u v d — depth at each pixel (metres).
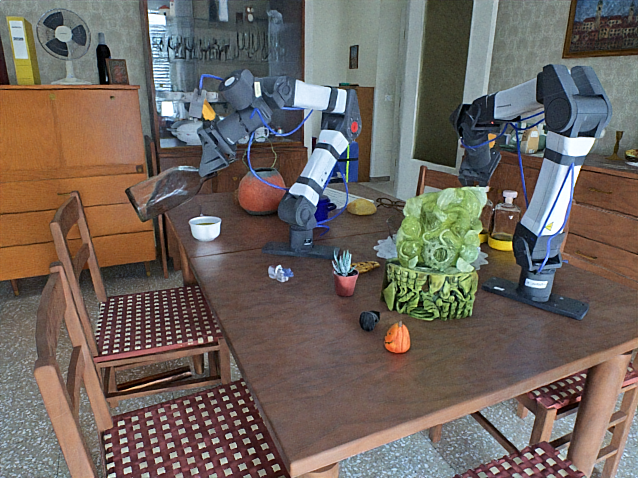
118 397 1.279
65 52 2.370
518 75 2.866
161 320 1.404
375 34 5.330
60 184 2.414
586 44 2.416
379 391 0.615
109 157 2.477
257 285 0.945
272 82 0.915
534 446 0.913
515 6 2.813
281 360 0.684
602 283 0.972
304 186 1.074
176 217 1.437
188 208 1.547
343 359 0.688
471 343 0.735
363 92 5.461
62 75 2.631
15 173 2.325
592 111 0.725
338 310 0.842
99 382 0.914
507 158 2.497
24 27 2.238
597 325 0.794
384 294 0.852
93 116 2.381
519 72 2.855
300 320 0.804
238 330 0.768
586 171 2.055
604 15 2.303
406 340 0.696
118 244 2.645
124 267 2.985
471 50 2.916
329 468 0.619
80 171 2.456
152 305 1.504
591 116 0.727
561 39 2.556
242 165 2.173
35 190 2.371
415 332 0.768
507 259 1.109
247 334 0.755
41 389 0.516
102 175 2.511
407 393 0.611
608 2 2.274
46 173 2.388
